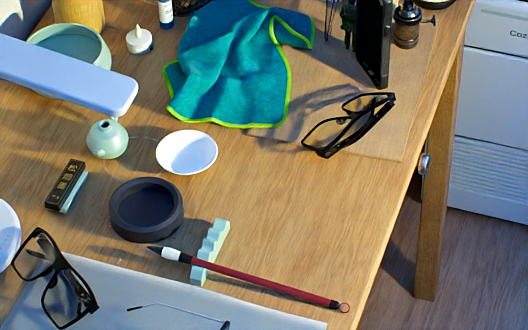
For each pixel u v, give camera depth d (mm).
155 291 1646
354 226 1714
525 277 2612
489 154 2565
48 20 2002
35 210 1744
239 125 1838
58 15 1943
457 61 2135
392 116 1842
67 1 1912
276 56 1928
